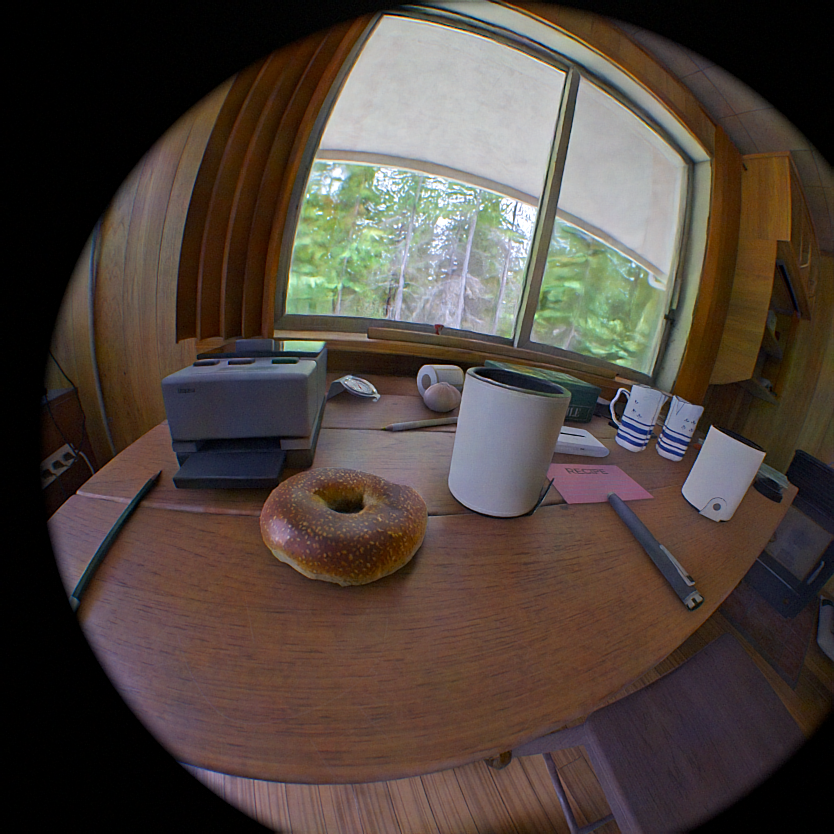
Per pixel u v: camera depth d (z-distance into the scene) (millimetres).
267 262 338
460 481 202
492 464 182
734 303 850
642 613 130
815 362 960
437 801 259
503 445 175
